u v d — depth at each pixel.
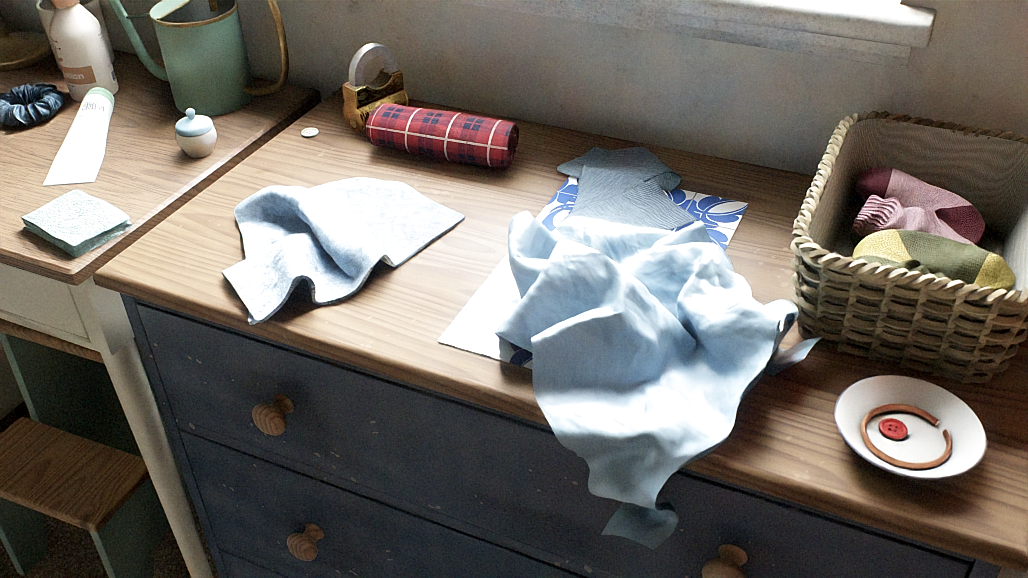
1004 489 0.715
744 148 1.118
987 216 0.959
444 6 1.183
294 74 1.351
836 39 0.984
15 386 1.694
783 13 0.971
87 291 1.034
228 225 1.032
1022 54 0.934
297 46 1.320
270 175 1.112
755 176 1.075
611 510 0.856
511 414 0.842
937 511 0.701
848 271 0.772
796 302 0.841
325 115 1.225
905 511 0.702
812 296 0.810
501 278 0.937
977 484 0.720
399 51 1.251
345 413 0.948
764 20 0.982
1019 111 0.965
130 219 1.066
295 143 1.170
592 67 1.143
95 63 1.273
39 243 1.035
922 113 1.007
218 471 1.124
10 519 1.549
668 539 0.845
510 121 1.196
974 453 0.716
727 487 0.780
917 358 0.807
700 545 0.832
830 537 0.759
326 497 1.053
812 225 0.832
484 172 1.101
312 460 1.022
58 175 1.143
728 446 0.758
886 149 0.972
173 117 1.257
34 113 1.241
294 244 0.942
